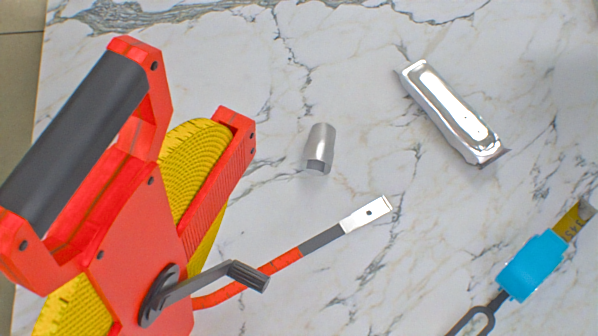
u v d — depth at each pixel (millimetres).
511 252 772
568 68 872
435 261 764
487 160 789
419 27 887
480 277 759
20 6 1740
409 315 739
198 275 624
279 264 754
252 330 726
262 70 851
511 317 743
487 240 776
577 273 765
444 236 776
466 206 791
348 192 792
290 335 725
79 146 360
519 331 737
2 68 1667
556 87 860
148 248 500
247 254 758
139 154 442
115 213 427
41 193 349
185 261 596
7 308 1441
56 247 412
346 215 781
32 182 350
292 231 771
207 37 867
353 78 852
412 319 737
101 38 860
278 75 849
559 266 767
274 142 813
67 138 360
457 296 749
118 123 381
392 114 835
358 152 812
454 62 868
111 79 375
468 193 798
